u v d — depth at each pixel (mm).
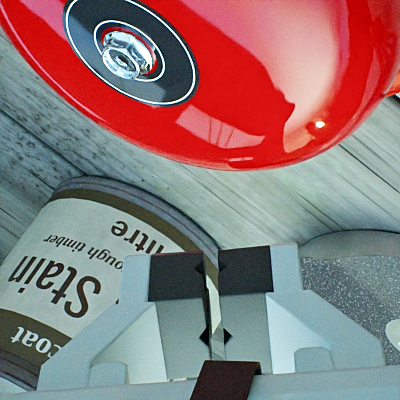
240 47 317
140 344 188
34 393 160
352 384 153
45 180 603
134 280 195
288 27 306
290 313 182
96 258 536
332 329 176
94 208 554
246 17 307
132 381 188
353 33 311
